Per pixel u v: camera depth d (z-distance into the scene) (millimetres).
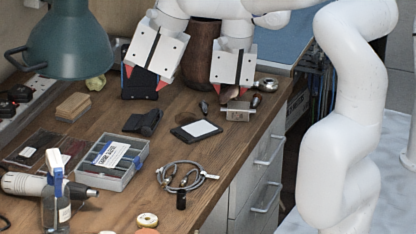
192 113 2670
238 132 2602
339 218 2005
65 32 1834
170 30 2285
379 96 1962
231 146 2546
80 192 2259
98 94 2736
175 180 2416
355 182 2030
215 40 2673
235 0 2223
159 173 2425
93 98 2718
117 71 2844
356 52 1908
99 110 2668
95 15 3018
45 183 2289
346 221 2092
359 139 1964
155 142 2550
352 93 1957
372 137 1990
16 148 2506
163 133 2586
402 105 3730
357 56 1911
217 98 2740
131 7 2970
